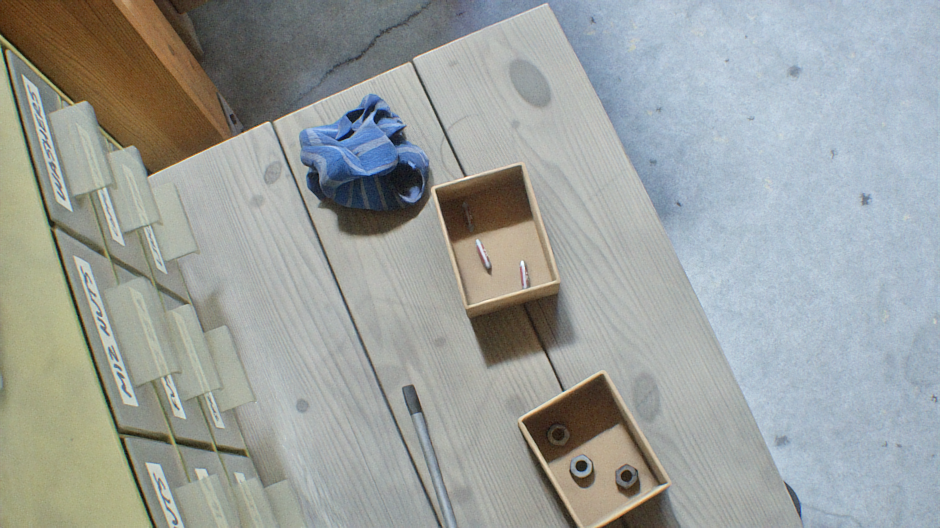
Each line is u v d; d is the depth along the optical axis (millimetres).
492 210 819
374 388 798
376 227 826
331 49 1841
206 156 848
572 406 782
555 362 794
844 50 1787
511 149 834
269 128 850
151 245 721
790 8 1811
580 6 1832
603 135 832
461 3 1847
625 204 818
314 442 791
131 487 483
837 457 1632
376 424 792
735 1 1819
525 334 800
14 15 1048
